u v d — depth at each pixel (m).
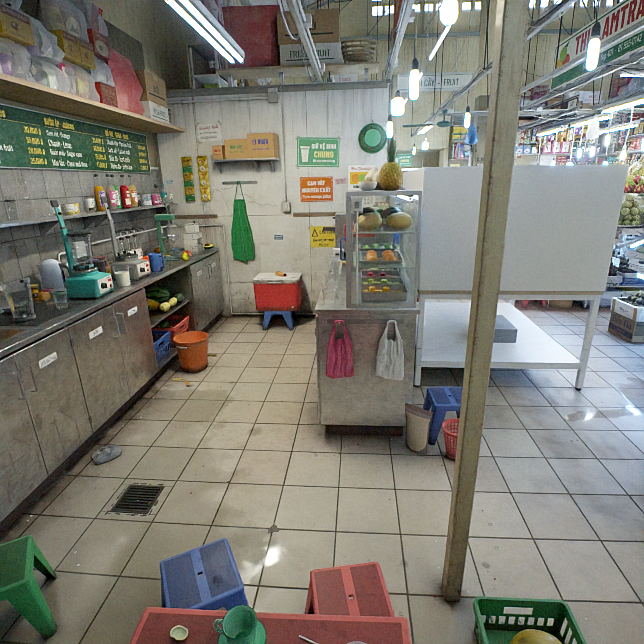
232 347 4.139
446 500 2.083
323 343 2.420
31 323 2.210
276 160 4.450
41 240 2.874
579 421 2.730
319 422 2.802
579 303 5.340
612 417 2.763
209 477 2.290
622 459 2.345
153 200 4.217
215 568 1.442
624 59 3.668
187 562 1.467
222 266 4.899
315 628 1.052
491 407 2.933
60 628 1.491
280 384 3.350
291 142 4.395
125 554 1.806
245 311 5.060
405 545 1.828
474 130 6.712
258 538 1.883
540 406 2.930
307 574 1.701
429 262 2.907
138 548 1.837
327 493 2.153
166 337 3.608
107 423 2.778
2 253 2.548
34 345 2.049
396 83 4.140
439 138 9.620
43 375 2.110
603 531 1.862
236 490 2.187
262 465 2.381
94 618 1.530
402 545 1.830
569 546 1.792
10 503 1.894
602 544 1.796
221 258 4.868
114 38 3.712
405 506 2.052
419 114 9.490
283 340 4.295
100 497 2.149
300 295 4.641
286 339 4.321
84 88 2.949
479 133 7.381
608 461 2.330
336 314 2.357
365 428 2.629
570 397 3.037
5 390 1.873
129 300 2.926
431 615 1.521
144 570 1.728
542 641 1.270
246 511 2.043
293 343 4.208
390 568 1.718
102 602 1.590
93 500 2.129
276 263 4.835
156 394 3.228
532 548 1.790
